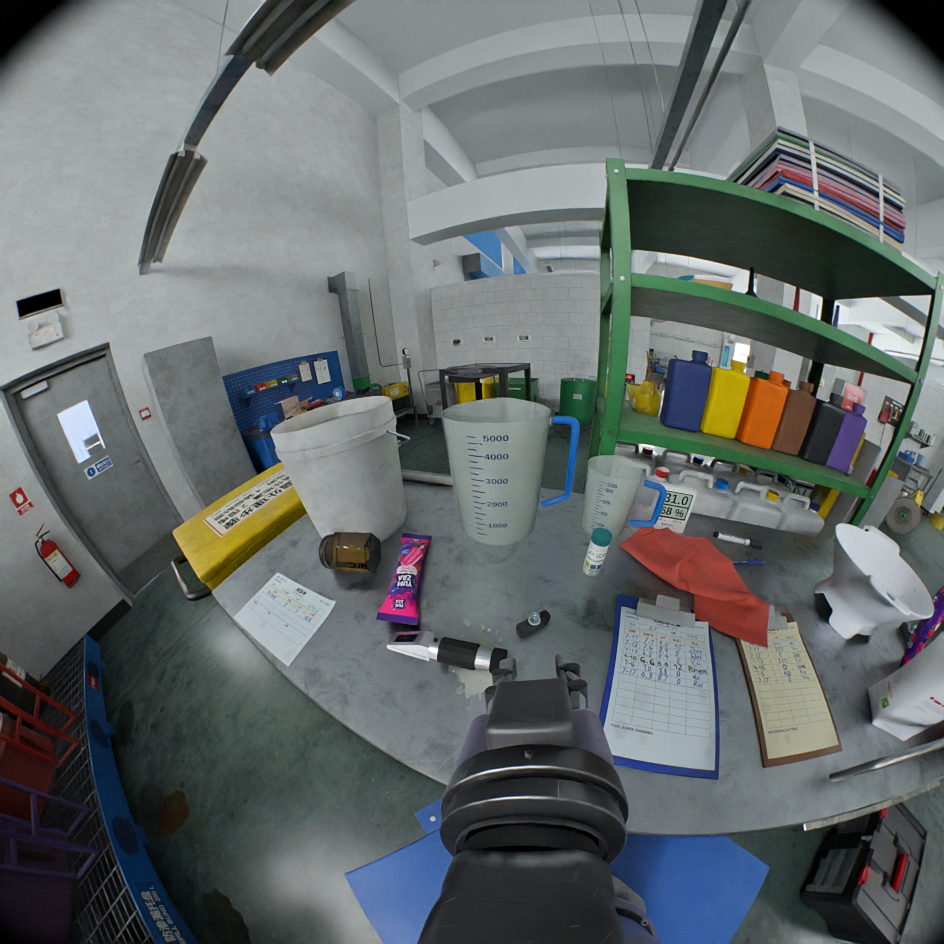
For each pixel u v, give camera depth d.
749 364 2.325
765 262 0.286
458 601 0.383
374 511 0.471
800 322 0.207
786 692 0.149
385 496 0.480
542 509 0.572
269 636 0.319
